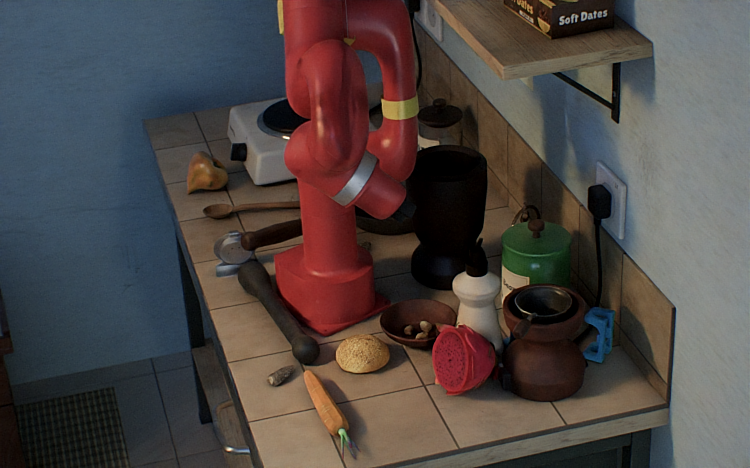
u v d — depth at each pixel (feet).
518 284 6.730
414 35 9.027
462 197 6.911
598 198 6.387
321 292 6.835
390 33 6.404
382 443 6.106
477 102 8.133
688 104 5.569
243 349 6.802
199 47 9.978
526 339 6.196
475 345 6.233
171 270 10.727
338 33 6.104
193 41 9.946
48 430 10.247
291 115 8.502
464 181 6.874
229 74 10.132
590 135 6.616
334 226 6.740
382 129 6.632
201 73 10.071
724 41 5.194
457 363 6.279
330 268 6.846
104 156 10.159
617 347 6.647
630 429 6.258
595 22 5.891
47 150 10.021
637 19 5.890
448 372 6.348
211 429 10.181
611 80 6.264
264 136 8.355
